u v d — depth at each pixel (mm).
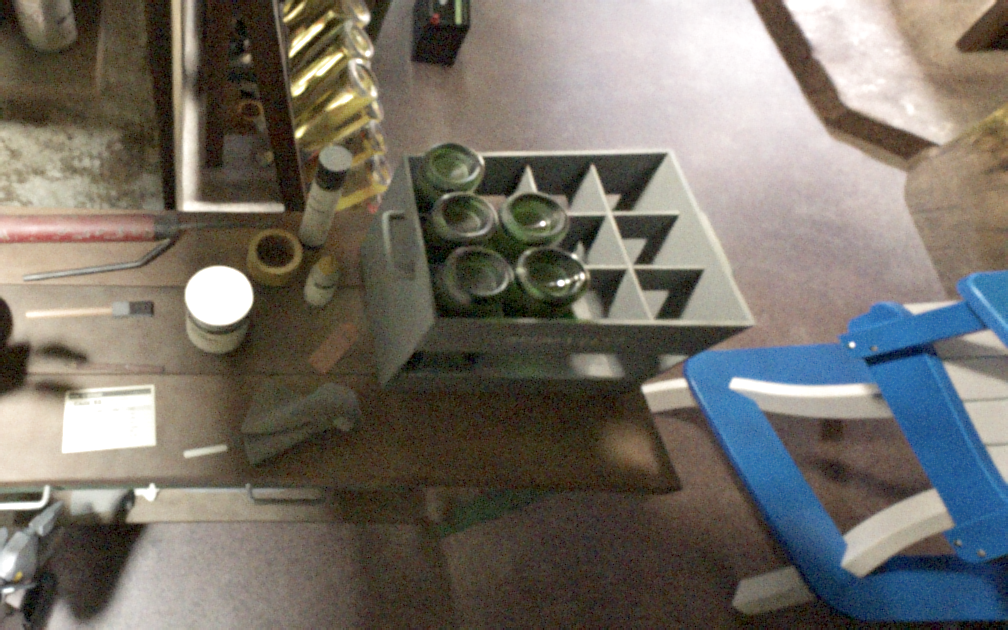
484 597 1778
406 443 1043
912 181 2494
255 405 1059
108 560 1777
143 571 1767
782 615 1807
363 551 1815
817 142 2600
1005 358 1417
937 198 2411
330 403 994
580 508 1903
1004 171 2305
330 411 983
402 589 1775
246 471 1010
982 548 1338
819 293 2282
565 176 1041
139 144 1120
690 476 1965
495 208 2419
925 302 2278
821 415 1710
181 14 2377
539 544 1850
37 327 1119
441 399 1083
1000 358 1417
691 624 1781
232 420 1049
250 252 1155
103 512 1625
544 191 1073
